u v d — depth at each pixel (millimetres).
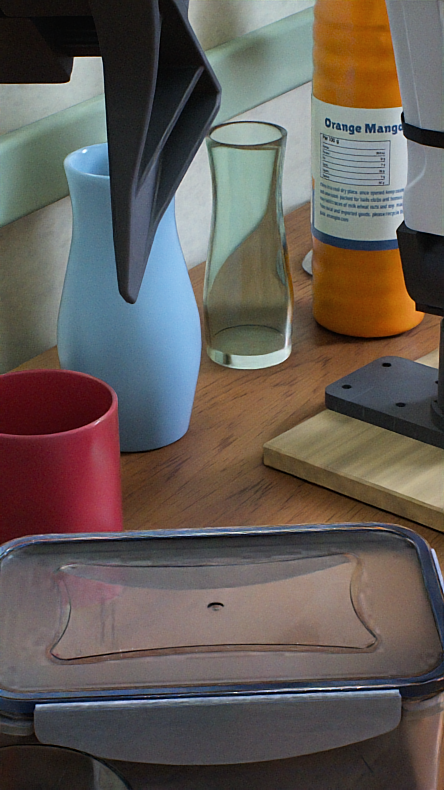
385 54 1169
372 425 1106
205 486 1075
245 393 1185
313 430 1102
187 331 1091
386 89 1178
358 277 1234
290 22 1440
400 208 1215
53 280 1286
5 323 1252
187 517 1042
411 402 1110
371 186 1205
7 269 1240
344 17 1165
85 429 926
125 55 575
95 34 639
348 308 1245
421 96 939
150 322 1073
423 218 994
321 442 1088
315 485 1073
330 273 1244
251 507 1051
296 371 1213
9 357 1264
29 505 933
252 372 1213
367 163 1198
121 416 1096
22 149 1196
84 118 1244
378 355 1233
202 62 615
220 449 1116
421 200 986
